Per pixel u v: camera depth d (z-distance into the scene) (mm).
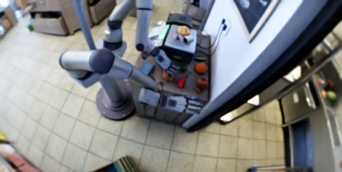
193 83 873
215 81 810
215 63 890
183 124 1398
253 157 1354
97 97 1449
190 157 1303
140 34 584
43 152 977
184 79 793
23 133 987
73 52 476
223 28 769
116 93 1259
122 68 438
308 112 1167
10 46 1621
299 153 1213
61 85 1473
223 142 1436
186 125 1373
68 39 1931
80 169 1021
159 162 1234
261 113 1735
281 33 300
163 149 1315
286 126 1669
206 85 816
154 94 615
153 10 2730
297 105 1421
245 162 1314
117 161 723
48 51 1727
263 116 1712
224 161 1309
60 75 1545
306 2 182
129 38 2112
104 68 395
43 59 1625
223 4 935
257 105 1019
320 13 172
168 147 1334
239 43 578
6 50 1543
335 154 548
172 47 846
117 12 662
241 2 578
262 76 464
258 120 1662
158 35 941
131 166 999
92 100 1463
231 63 633
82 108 1384
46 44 1802
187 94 822
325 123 812
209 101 825
